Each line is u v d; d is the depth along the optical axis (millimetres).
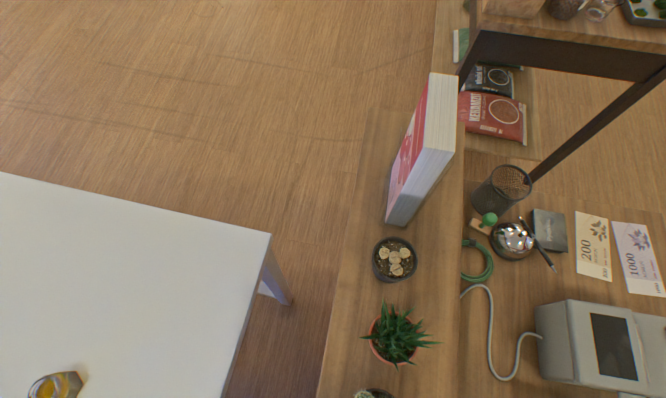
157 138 1925
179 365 642
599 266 687
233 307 686
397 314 418
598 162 1864
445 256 501
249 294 697
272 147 1901
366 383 431
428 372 436
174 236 750
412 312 467
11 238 747
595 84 2100
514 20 1023
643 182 1812
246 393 1395
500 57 1161
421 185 393
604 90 2080
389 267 446
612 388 503
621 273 682
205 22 2328
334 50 2218
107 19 2338
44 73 2129
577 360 519
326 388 429
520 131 1617
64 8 2385
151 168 1842
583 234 716
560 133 1945
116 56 2192
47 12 2367
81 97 2049
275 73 2133
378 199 540
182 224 761
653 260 692
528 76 1831
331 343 451
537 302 658
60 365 641
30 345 656
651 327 552
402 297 476
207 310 684
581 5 977
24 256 730
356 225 521
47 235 750
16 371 637
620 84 2101
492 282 674
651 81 1118
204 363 643
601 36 999
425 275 489
